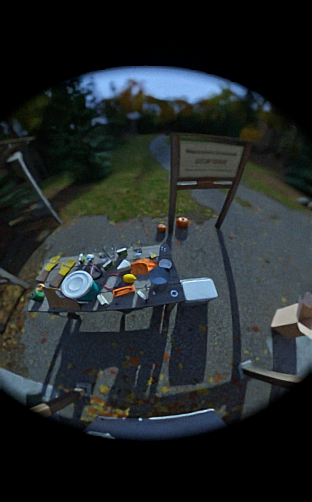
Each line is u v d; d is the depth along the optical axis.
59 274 0.999
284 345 0.920
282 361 0.798
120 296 0.858
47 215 2.878
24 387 0.737
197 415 0.574
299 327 0.704
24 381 0.799
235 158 1.292
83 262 1.063
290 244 1.946
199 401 0.731
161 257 1.063
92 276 0.989
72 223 3.020
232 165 1.382
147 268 0.964
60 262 1.123
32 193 2.292
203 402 0.715
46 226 3.114
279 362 0.804
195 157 1.308
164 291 0.858
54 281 0.951
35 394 0.660
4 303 1.589
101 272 0.977
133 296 0.852
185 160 1.341
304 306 0.877
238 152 1.216
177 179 1.530
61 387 0.849
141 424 0.531
